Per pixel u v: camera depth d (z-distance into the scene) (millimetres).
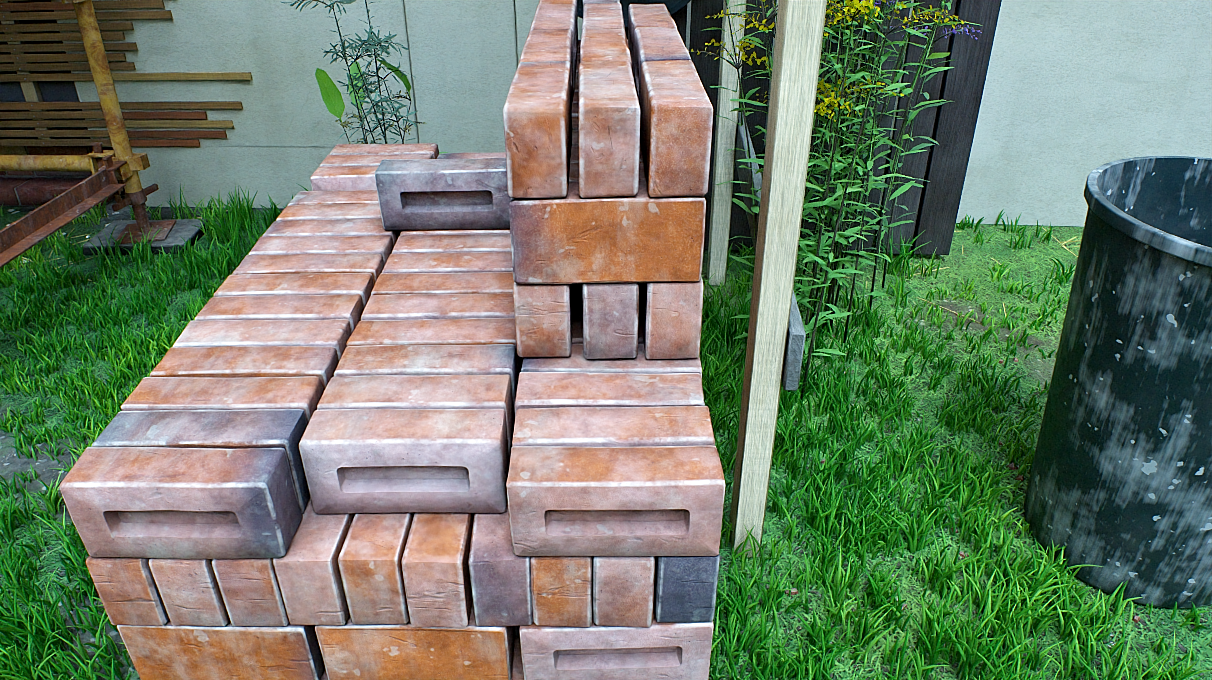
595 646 945
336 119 2676
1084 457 1299
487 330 1091
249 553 876
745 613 1304
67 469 1578
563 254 951
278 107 2669
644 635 939
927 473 1622
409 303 1156
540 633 932
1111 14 2349
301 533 916
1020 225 2682
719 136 2112
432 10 2487
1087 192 1228
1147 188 1364
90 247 2519
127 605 914
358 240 1345
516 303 987
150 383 988
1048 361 1974
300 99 2651
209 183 2818
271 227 1395
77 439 1712
